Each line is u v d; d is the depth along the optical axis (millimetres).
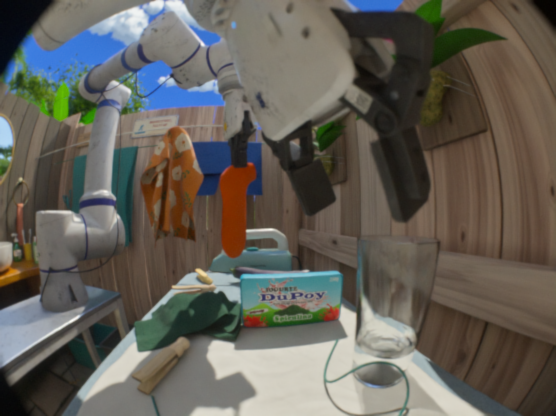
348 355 195
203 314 244
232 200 404
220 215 1148
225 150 1021
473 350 192
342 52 59
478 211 225
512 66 93
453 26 158
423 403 98
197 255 1119
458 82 200
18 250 323
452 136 245
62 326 205
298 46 67
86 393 61
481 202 218
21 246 387
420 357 165
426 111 247
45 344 124
